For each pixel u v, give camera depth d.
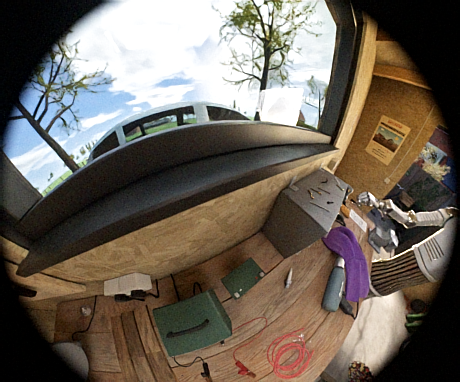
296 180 0.298
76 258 0.060
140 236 0.123
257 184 0.191
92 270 0.092
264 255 0.350
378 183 0.612
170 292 0.247
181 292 0.253
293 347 0.095
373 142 0.522
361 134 0.638
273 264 0.321
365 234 0.314
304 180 0.297
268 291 0.254
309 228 0.205
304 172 0.298
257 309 0.215
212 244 0.271
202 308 0.159
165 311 0.141
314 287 0.229
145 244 0.139
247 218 0.272
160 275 0.258
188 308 0.156
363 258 0.214
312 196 0.235
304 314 0.170
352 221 0.399
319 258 0.304
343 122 0.274
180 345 0.086
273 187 0.236
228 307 0.225
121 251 0.117
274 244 0.366
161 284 0.263
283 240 0.310
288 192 0.253
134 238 0.119
